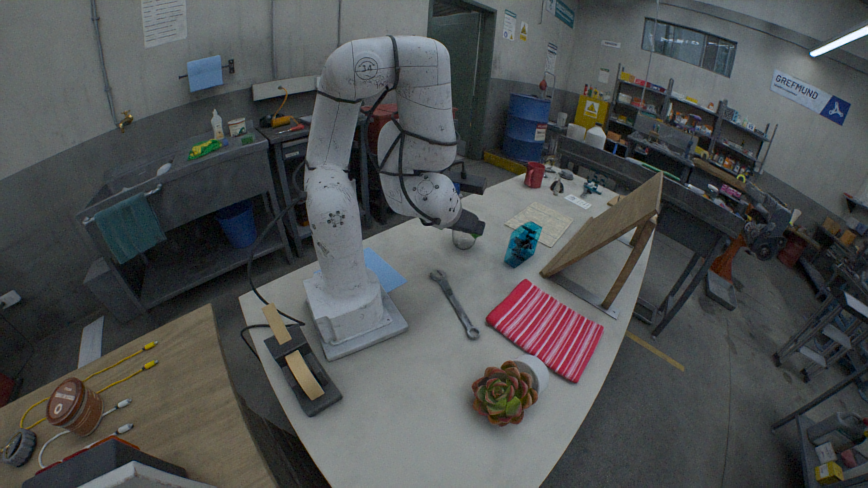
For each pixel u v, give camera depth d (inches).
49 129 17.61
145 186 31.92
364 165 73.67
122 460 3.82
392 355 18.26
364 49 10.05
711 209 34.50
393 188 17.13
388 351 18.52
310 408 13.34
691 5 85.80
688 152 82.05
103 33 19.56
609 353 18.34
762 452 19.13
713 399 34.27
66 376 7.11
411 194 17.00
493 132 145.27
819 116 48.05
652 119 96.75
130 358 11.51
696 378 40.11
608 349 18.68
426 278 25.29
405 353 18.50
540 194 42.95
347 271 16.28
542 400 15.47
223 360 14.56
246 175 48.87
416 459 12.13
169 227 38.92
